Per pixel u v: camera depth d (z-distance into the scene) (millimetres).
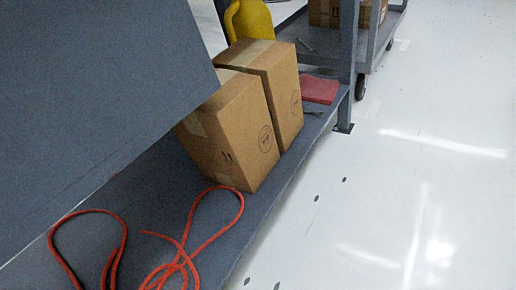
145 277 455
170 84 294
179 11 278
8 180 193
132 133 270
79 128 225
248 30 689
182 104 317
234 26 690
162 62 277
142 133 280
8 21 170
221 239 500
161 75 280
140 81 261
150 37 258
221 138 431
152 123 288
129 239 504
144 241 501
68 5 195
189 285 445
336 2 1136
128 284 448
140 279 453
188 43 299
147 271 462
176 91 304
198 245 493
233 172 515
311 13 1210
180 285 445
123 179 605
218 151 469
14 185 197
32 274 464
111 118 247
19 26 175
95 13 211
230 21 651
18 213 204
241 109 435
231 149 448
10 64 177
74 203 239
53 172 217
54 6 188
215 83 357
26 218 210
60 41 197
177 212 542
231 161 482
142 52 255
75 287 447
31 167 203
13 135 188
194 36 304
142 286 432
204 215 536
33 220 214
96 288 445
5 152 187
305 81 842
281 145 630
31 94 191
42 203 216
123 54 240
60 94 206
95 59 221
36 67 189
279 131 590
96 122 236
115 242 501
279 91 533
